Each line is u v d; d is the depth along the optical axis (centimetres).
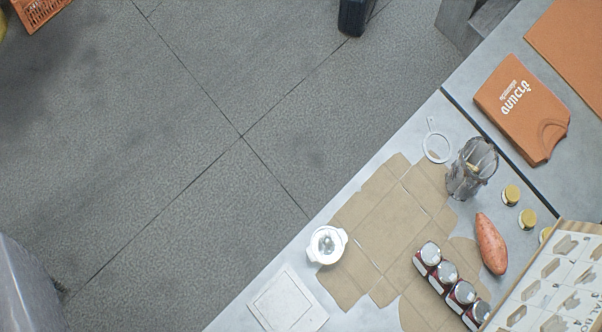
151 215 266.9
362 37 307.1
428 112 199.4
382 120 288.7
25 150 277.5
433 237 182.3
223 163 277.7
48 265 256.1
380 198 186.7
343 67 299.6
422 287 176.2
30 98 288.7
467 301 164.7
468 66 207.2
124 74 295.0
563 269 134.5
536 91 200.0
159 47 301.6
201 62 298.6
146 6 311.7
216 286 255.6
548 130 195.3
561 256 138.8
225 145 281.3
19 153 276.8
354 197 186.6
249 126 285.4
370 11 313.8
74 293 251.8
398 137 195.4
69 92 290.4
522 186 190.0
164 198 270.3
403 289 175.9
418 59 303.0
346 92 294.1
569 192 189.7
